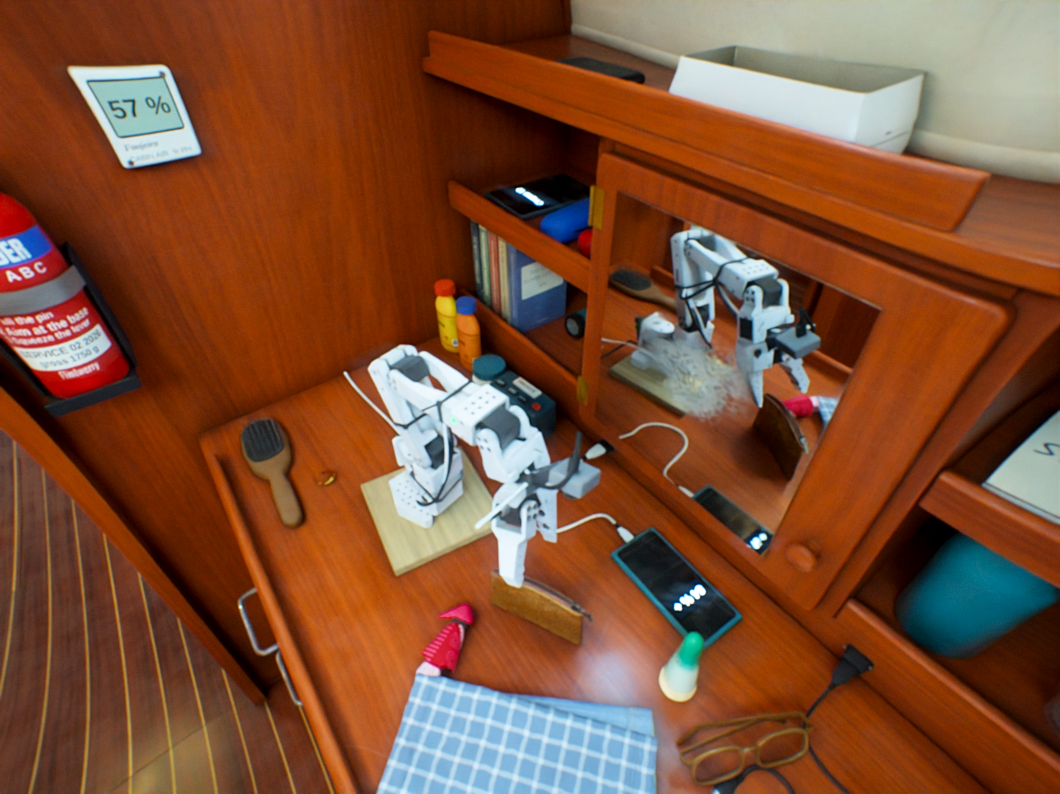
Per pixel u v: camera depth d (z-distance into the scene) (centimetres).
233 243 78.4
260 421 86.7
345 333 96.8
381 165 85.0
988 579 49.8
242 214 77.0
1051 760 49.5
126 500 89.1
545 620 62.6
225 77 67.7
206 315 81.4
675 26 67.8
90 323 65.6
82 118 62.6
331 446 87.6
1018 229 35.9
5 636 149.5
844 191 40.3
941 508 45.6
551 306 101.5
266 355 90.3
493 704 56.7
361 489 81.0
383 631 65.2
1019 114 40.7
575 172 102.5
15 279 58.6
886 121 41.8
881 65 46.9
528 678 61.0
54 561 164.3
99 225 68.1
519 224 80.4
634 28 75.4
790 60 50.0
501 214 83.2
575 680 60.7
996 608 50.6
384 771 54.6
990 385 38.8
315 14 69.7
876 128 41.4
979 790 54.5
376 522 75.0
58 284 61.1
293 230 82.3
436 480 67.4
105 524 85.5
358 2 71.8
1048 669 57.3
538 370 93.0
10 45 58.4
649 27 72.4
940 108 44.3
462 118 88.7
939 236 36.4
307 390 97.8
